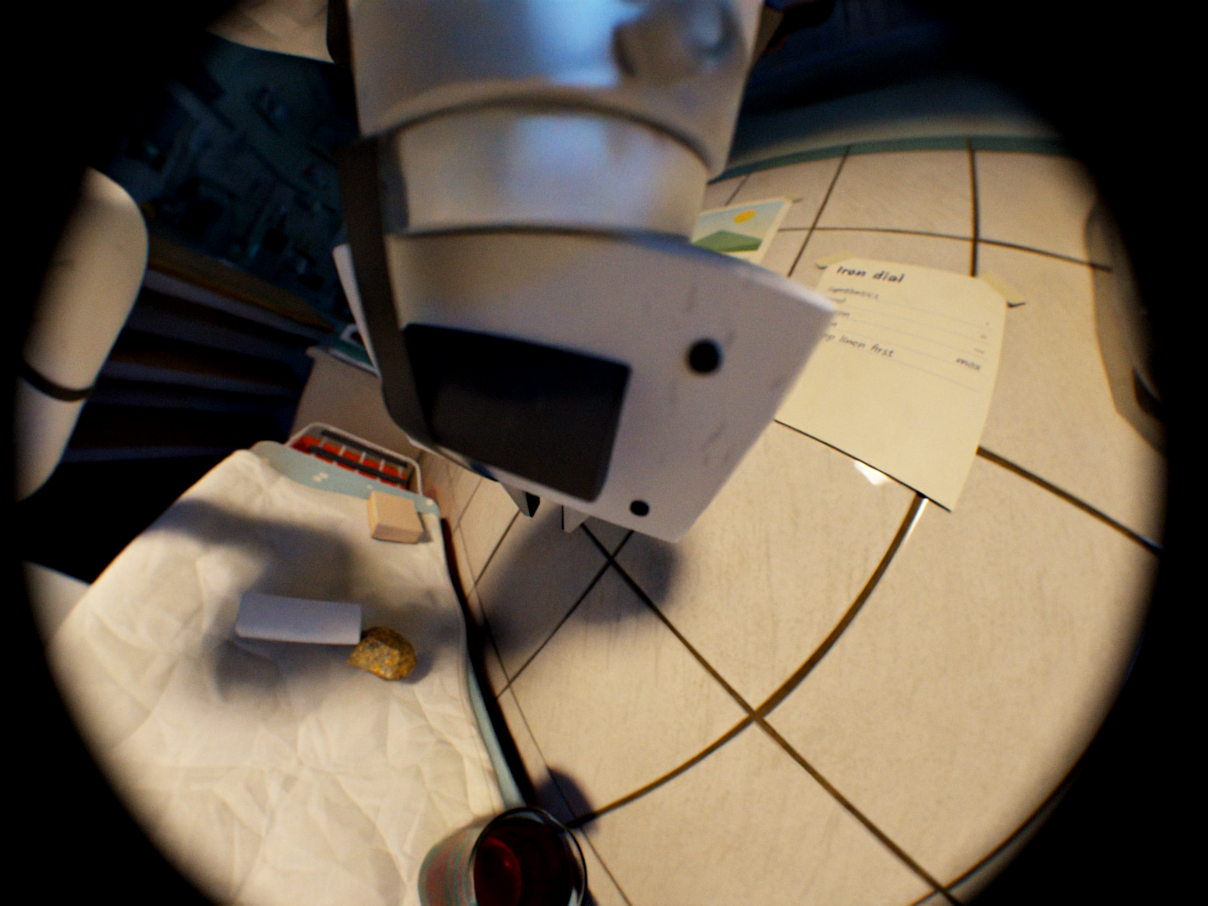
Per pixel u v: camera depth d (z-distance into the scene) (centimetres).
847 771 6.0
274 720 7.2
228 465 16.7
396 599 23.7
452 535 47.1
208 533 11.1
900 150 10.7
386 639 16.4
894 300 11.7
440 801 9.7
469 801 10.6
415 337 5.3
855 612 9.7
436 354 5.1
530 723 20.0
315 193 138.8
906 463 9.8
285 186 117.9
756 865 5.3
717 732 11.3
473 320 5.1
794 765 7.8
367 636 15.5
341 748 8.9
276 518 18.9
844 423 13.1
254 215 108.2
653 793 11.2
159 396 35.0
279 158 89.8
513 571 30.3
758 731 10.0
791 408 15.9
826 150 18.3
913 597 7.8
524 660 23.8
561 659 21.0
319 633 12.4
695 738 11.9
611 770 13.7
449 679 19.6
